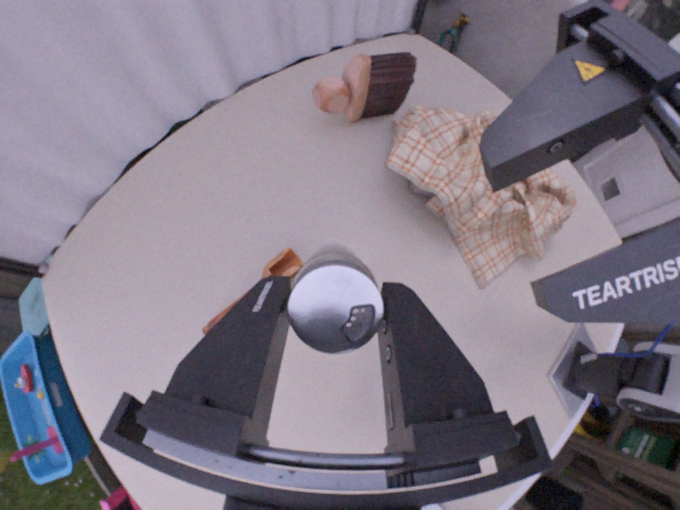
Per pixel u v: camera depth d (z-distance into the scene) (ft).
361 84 0.863
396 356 0.259
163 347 0.855
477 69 3.332
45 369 1.536
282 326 0.334
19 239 0.688
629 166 2.492
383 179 1.072
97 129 0.787
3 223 0.537
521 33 2.113
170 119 1.130
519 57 2.463
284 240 0.989
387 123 1.169
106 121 0.794
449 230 1.016
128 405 0.166
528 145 0.186
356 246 0.988
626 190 2.647
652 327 2.212
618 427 1.717
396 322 0.305
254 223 1.006
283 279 0.372
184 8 0.596
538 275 0.969
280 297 0.337
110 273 0.929
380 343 0.351
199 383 0.211
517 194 0.826
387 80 0.885
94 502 1.920
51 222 0.845
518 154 0.194
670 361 0.342
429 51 1.436
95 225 0.997
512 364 0.858
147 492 0.628
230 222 1.006
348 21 1.195
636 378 0.430
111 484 2.066
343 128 1.150
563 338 0.880
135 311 0.888
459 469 0.176
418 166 0.797
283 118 1.166
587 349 0.817
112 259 0.948
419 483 0.170
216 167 1.081
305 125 1.152
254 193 1.043
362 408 0.822
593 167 3.508
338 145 1.118
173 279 0.935
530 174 0.237
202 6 0.641
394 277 0.958
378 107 1.054
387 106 1.065
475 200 0.747
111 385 0.779
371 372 0.861
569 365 0.812
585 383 0.685
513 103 0.195
